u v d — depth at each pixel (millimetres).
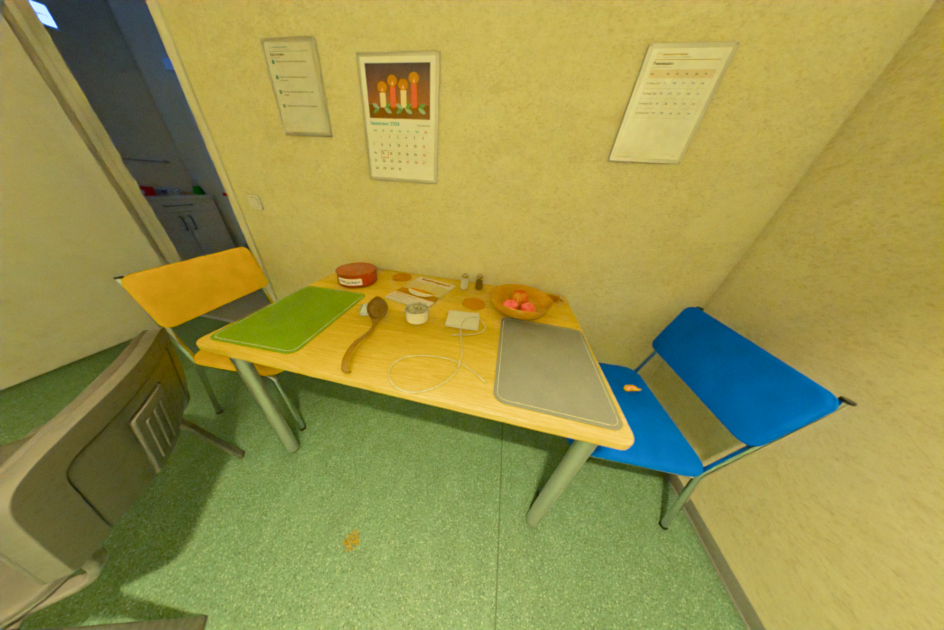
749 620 682
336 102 924
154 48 2199
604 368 1037
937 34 538
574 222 954
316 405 1234
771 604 645
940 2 541
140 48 2226
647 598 718
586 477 1009
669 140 760
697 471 677
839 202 649
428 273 1228
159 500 849
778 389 566
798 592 600
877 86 616
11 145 1101
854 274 599
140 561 717
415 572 734
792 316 707
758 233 840
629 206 885
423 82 823
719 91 692
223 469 948
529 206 960
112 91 2197
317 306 855
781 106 680
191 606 651
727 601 723
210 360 932
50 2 1851
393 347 682
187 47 941
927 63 545
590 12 670
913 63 565
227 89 988
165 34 923
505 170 914
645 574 763
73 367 1351
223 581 694
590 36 693
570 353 707
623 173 839
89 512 403
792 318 706
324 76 889
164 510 825
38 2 1788
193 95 1021
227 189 1222
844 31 596
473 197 990
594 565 774
